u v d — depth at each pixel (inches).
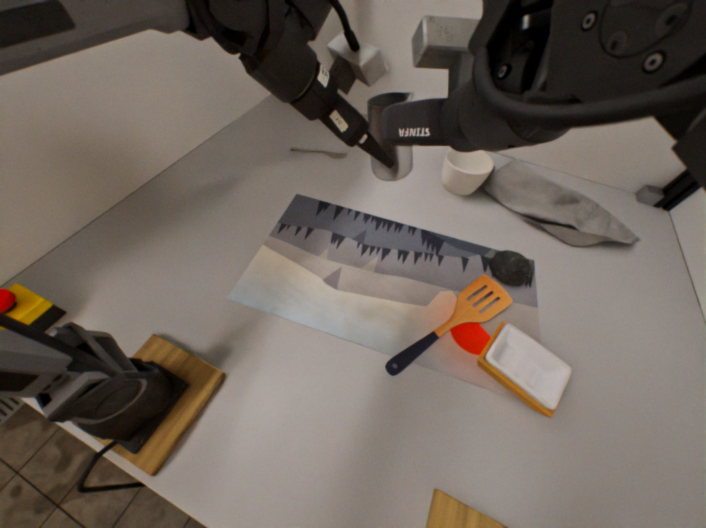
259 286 22.27
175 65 26.69
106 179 24.89
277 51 10.04
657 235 28.47
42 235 22.18
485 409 18.15
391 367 19.03
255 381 18.29
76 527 35.51
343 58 12.02
